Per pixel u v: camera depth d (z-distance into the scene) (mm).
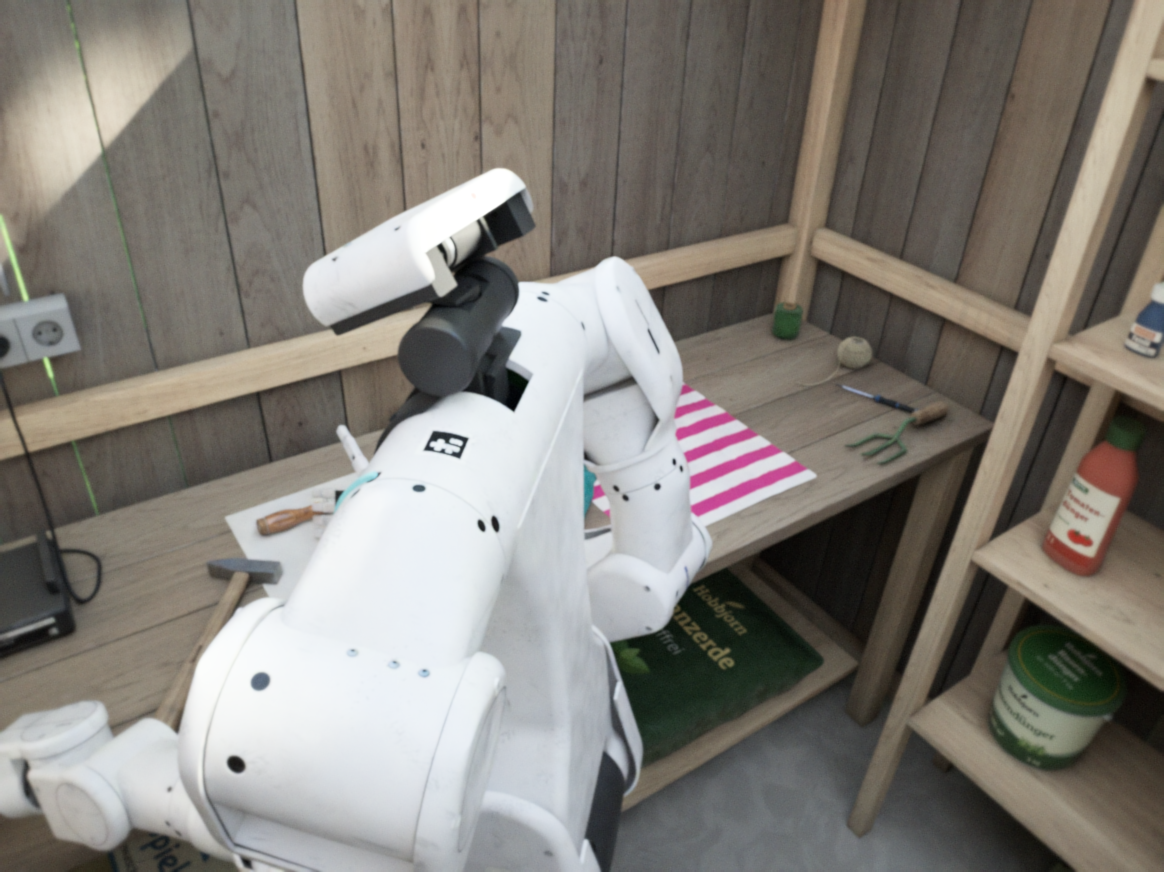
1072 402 1570
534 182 1536
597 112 1537
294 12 1181
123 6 1063
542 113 1477
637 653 1912
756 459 1519
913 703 1609
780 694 1968
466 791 392
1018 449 1299
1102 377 1137
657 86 1582
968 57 1546
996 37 1491
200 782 394
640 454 794
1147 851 1398
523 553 521
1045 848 1846
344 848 453
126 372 1292
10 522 1299
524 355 592
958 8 1534
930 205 1705
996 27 1486
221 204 1255
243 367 1359
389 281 473
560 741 663
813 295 2038
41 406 1225
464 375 504
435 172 1420
